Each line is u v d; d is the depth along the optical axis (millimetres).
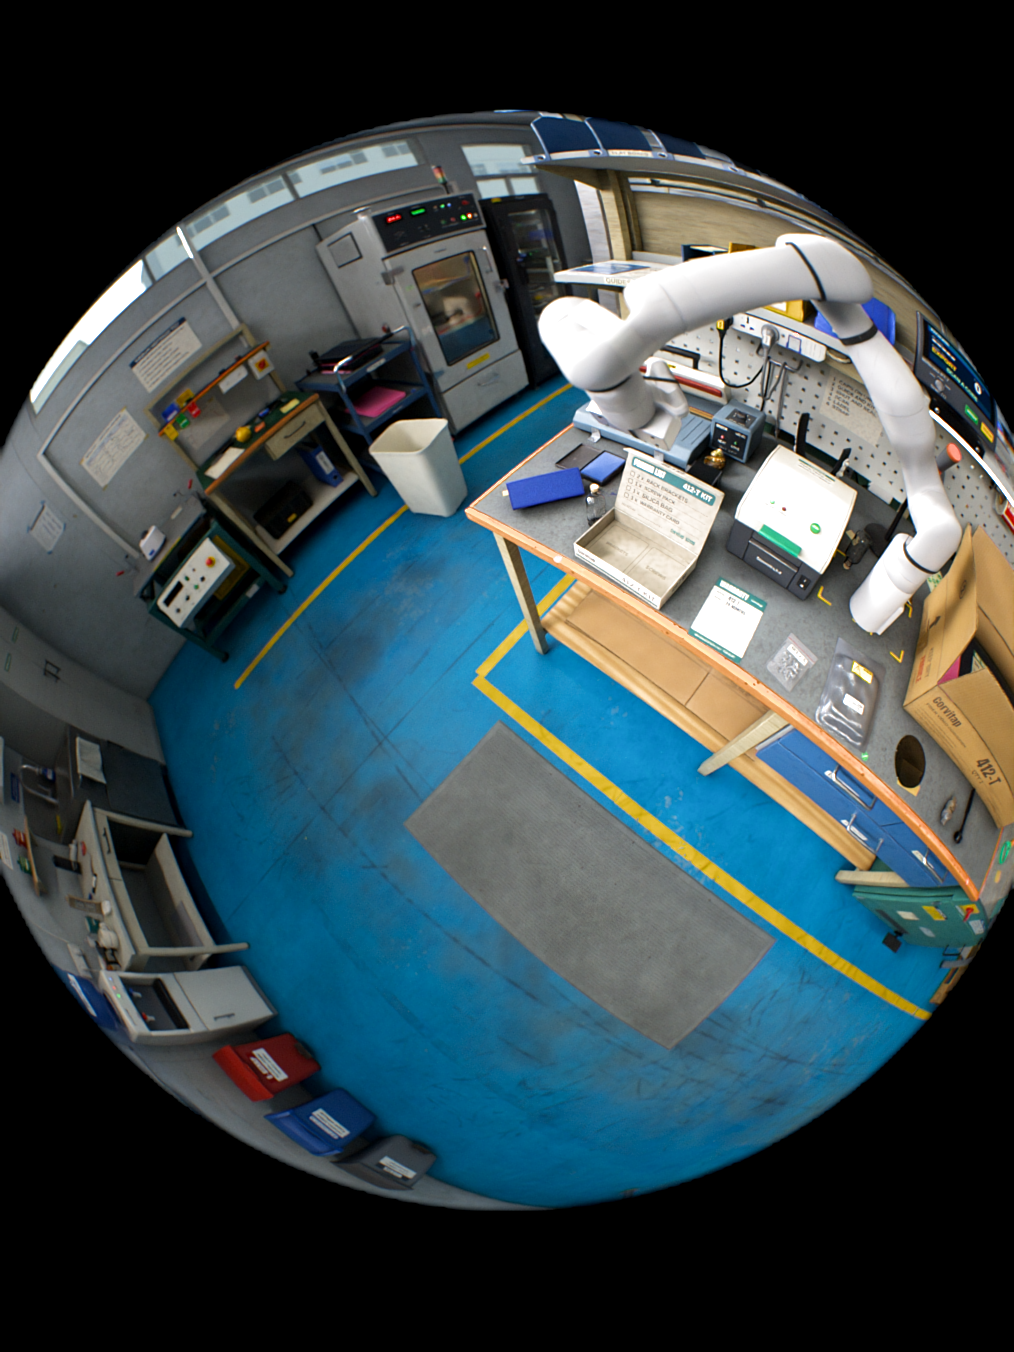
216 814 1651
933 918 404
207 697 2011
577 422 903
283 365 1744
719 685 1225
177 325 983
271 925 1342
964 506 389
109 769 1305
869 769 457
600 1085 819
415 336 1678
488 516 852
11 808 500
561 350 278
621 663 1357
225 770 1752
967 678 280
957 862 290
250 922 1361
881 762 451
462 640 1741
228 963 1266
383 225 971
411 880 1347
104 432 1041
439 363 1865
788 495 532
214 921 1383
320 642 1938
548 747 1462
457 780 1479
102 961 524
